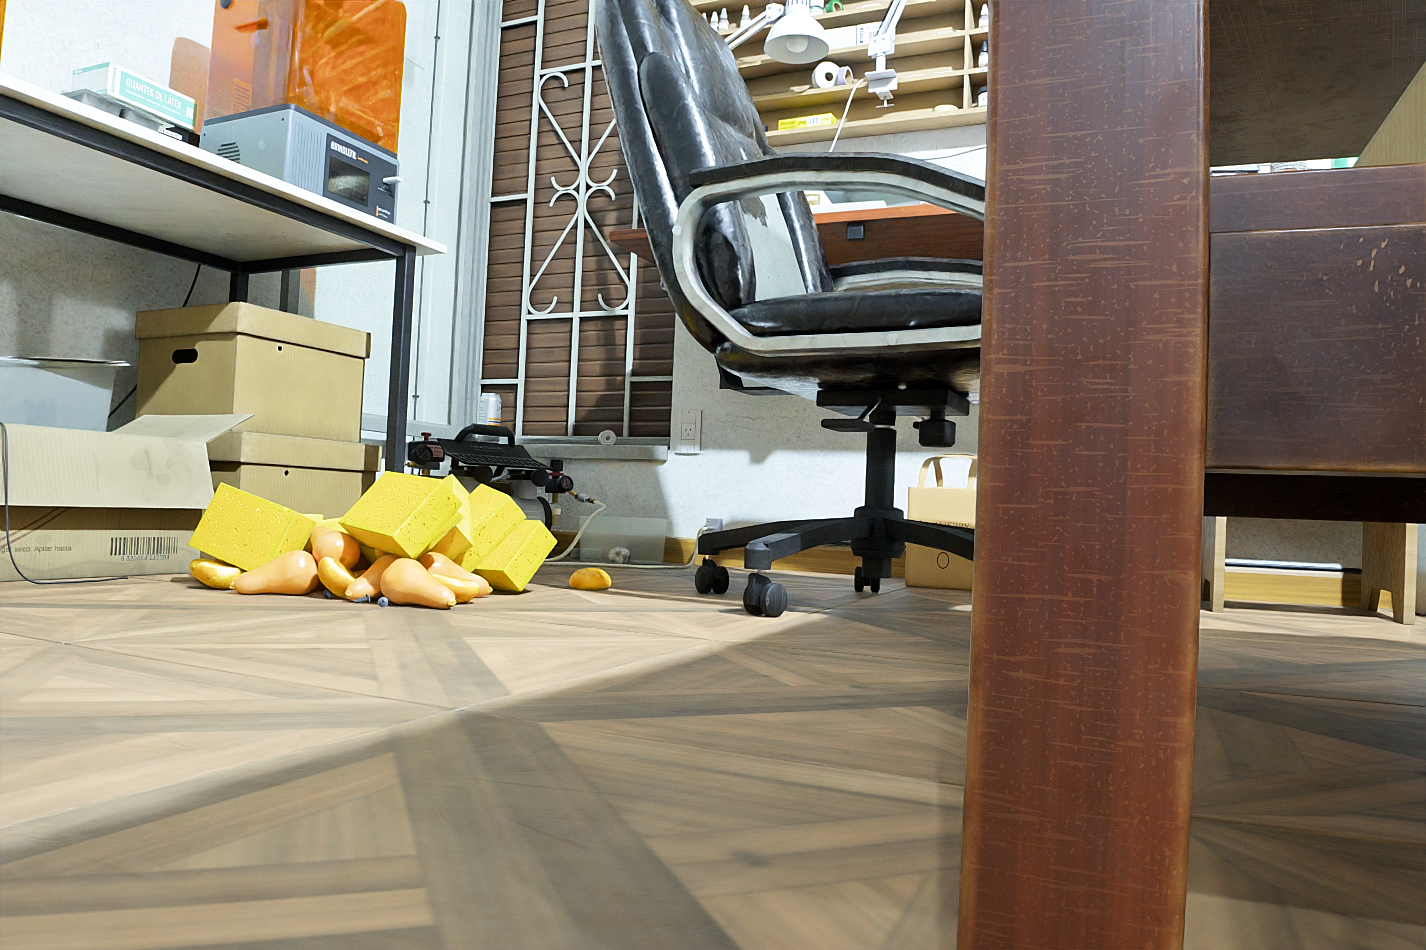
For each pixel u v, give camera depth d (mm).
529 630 1173
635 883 402
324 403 2140
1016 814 201
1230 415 198
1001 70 208
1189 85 193
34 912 339
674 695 811
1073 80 202
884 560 1636
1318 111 939
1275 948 355
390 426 2110
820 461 2525
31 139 1514
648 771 575
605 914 370
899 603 1730
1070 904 196
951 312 1350
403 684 804
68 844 407
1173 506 191
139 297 2194
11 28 1897
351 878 392
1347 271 190
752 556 1410
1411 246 186
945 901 395
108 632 994
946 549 1488
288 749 584
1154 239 194
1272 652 1224
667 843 453
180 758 550
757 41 2628
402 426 2117
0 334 1912
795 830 479
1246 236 198
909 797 542
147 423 1905
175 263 2276
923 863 438
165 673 796
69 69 2014
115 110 1510
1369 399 188
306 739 610
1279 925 376
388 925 350
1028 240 205
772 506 2574
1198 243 191
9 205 1826
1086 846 195
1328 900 402
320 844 428
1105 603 196
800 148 2580
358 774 539
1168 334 193
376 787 517
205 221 1982
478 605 1417
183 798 479
